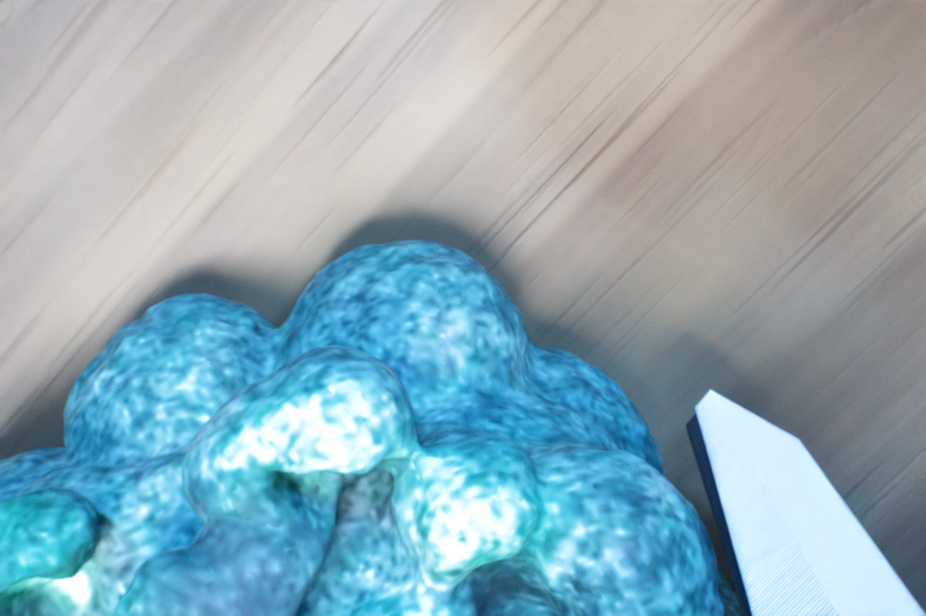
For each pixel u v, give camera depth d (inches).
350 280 5.06
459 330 4.93
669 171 5.67
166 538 4.69
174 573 4.12
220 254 5.66
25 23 5.23
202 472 4.21
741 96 5.56
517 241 5.74
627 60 5.46
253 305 5.76
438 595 4.43
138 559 4.68
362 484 4.66
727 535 4.61
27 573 4.32
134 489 4.79
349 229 5.66
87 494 4.80
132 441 4.96
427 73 5.42
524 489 4.34
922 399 6.19
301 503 4.30
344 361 4.26
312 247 5.68
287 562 4.16
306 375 4.22
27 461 5.46
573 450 4.60
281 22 5.30
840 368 6.10
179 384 4.99
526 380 5.15
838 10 5.45
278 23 5.30
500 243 5.74
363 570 4.57
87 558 4.49
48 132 5.40
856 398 6.17
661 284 5.87
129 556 4.69
